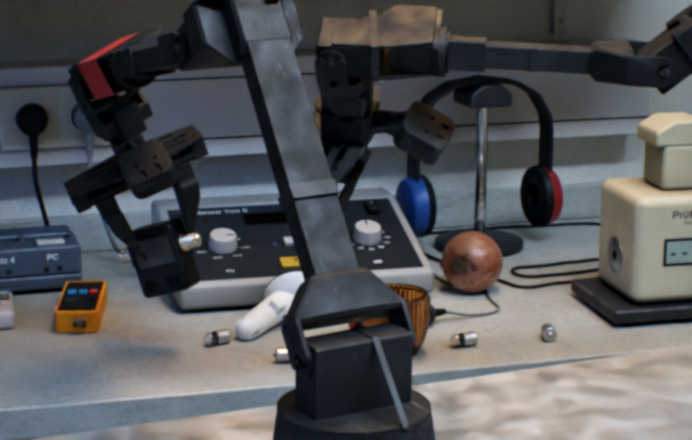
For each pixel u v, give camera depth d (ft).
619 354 6.108
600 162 8.096
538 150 7.989
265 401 5.761
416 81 7.519
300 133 4.550
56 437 4.954
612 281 6.598
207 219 6.930
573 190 8.032
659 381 5.456
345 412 4.384
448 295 6.815
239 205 7.057
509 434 4.999
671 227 6.367
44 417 5.553
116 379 5.805
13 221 7.314
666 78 4.924
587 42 7.808
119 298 6.754
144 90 7.185
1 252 6.705
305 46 7.549
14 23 7.162
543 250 7.504
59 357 6.030
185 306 6.521
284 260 6.687
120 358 6.025
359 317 4.464
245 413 5.166
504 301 6.735
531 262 7.307
